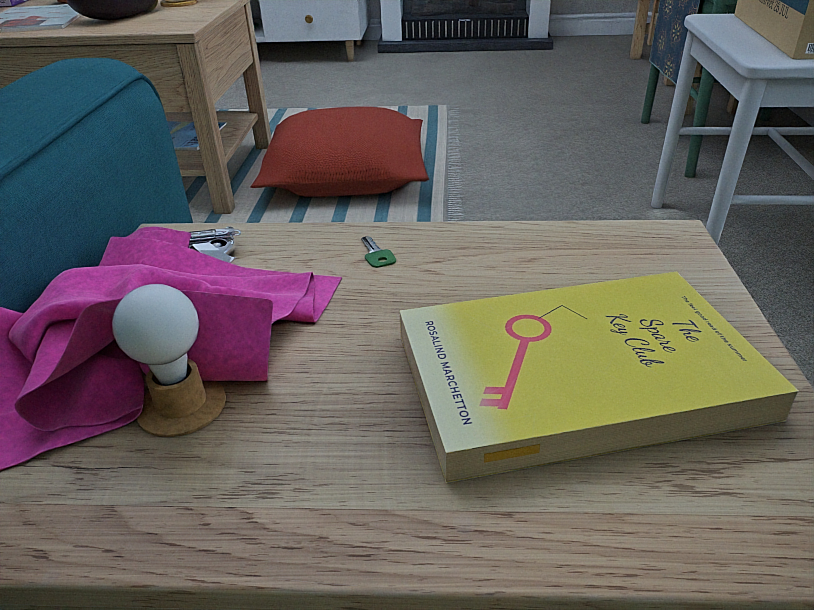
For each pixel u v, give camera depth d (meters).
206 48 1.569
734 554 0.305
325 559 0.310
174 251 0.518
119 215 0.590
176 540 0.321
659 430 0.356
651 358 0.387
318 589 0.297
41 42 1.492
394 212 1.706
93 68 0.630
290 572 0.304
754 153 1.956
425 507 0.332
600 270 0.510
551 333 0.409
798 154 1.416
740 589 0.291
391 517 0.328
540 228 0.569
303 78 2.746
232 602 0.303
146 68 1.525
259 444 0.371
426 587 0.296
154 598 0.304
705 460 0.352
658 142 2.050
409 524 0.324
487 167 1.931
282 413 0.391
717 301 0.471
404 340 0.433
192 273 0.512
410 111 2.354
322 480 0.348
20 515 0.336
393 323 0.462
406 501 0.336
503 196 1.769
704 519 0.321
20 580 0.305
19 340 0.411
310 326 0.462
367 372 0.419
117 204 0.587
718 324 0.412
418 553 0.311
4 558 0.315
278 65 2.926
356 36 2.827
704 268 0.508
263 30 2.975
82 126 0.560
